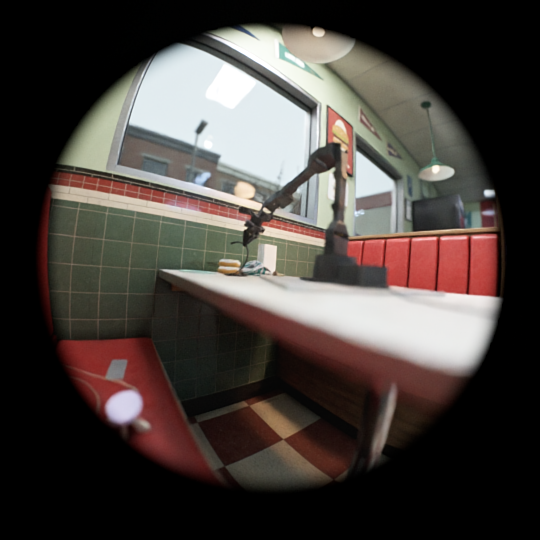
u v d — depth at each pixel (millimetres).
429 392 103
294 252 1392
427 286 999
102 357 591
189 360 969
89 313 723
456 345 115
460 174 3141
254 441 845
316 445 834
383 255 1229
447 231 996
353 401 866
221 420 966
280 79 1344
